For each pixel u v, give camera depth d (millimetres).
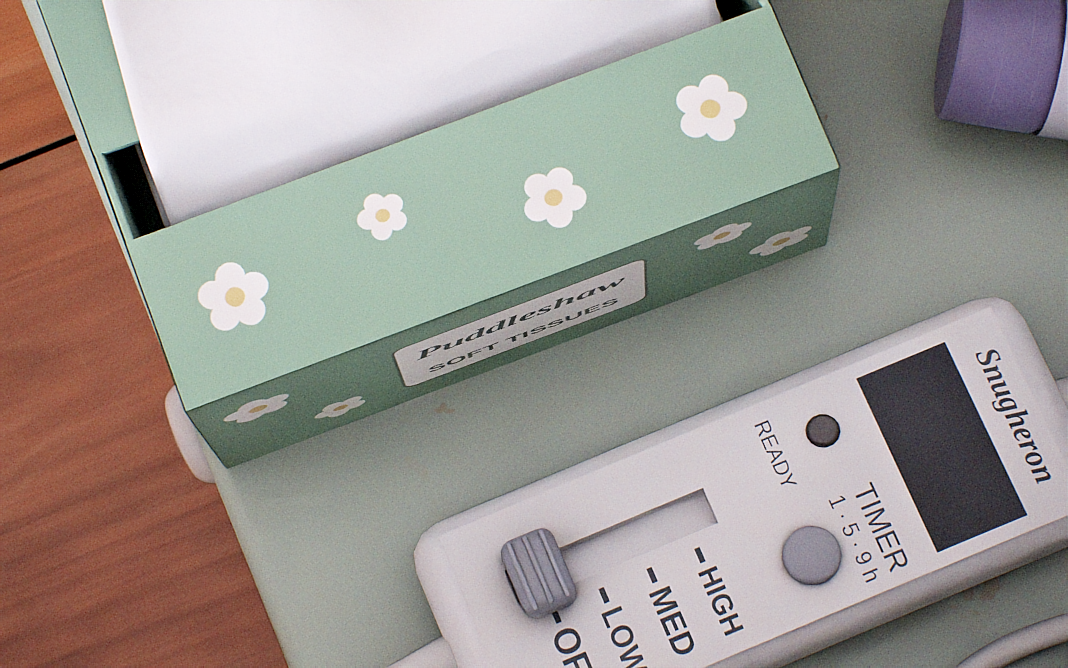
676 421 717
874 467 687
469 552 686
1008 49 697
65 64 680
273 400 675
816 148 667
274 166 681
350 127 679
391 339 663
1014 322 696
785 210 682
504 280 662
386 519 713
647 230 664
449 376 713
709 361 720
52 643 1176
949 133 732
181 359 661
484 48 676
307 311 662
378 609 708
